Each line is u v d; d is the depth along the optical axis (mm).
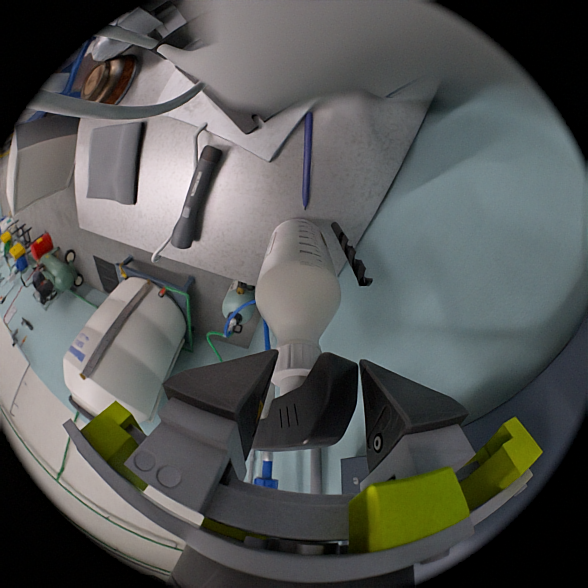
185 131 163
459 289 103
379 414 52
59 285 951
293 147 190
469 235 98
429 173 149
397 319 166
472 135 75
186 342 1692
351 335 239
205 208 242
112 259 1273
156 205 231
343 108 150
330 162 200
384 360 163
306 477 179
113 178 173
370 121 156
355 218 248
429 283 137
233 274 318
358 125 163
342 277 322
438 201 136
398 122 149
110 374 612
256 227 263
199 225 259
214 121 153
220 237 273
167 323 1161
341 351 249
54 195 645
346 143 181
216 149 172
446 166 121
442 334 109
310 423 67
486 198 78
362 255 274
